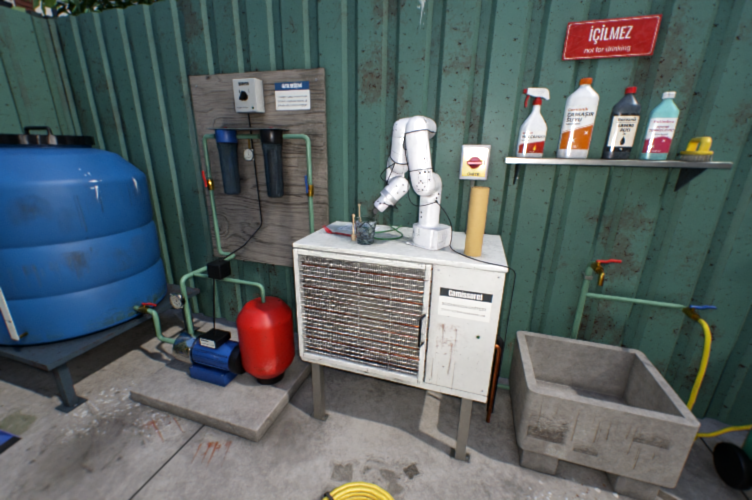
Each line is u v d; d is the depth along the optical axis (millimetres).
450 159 1507
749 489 1186
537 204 1447
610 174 1340
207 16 1698
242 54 1697
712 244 1308
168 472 1272
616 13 1186
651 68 1210
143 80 1915
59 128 2133
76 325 1595
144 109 1998
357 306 1315
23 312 1492
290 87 1625
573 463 1332
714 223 1271
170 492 1199
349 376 1818
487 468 1306
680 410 1098
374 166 1629
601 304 1482
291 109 1656
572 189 1389
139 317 1831
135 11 1801
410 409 1595
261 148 1775
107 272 1644
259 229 1934
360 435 1447
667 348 1449
